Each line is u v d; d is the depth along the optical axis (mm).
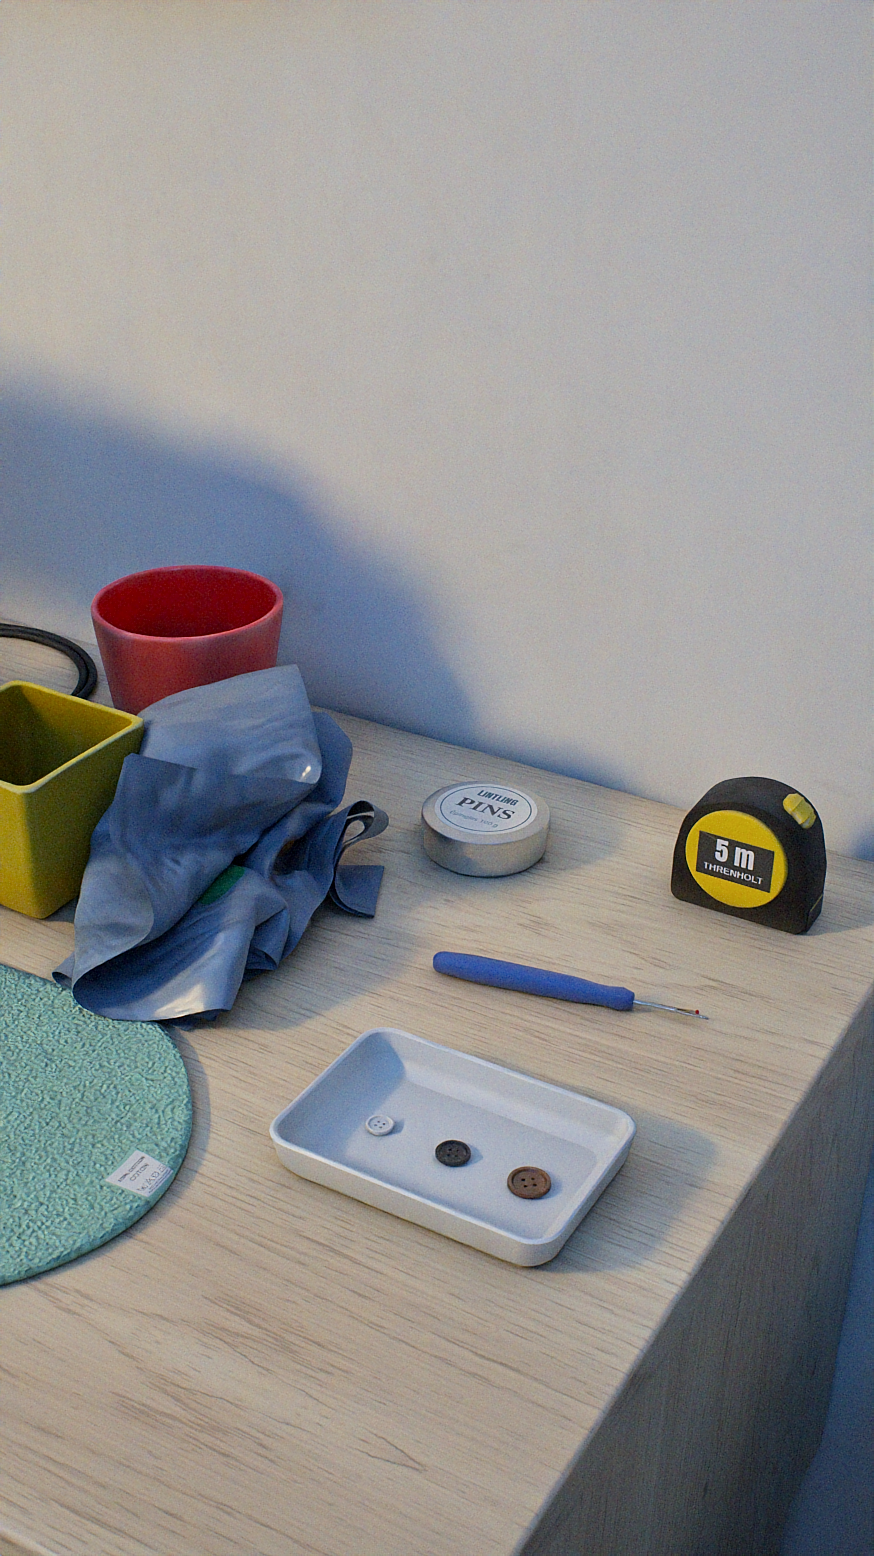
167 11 970
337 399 1018
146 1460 605
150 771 832
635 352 916
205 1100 773
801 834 874
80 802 865
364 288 980
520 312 939
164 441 1093
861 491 887
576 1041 815
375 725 1088
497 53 887
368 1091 774
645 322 907
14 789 828
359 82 931
